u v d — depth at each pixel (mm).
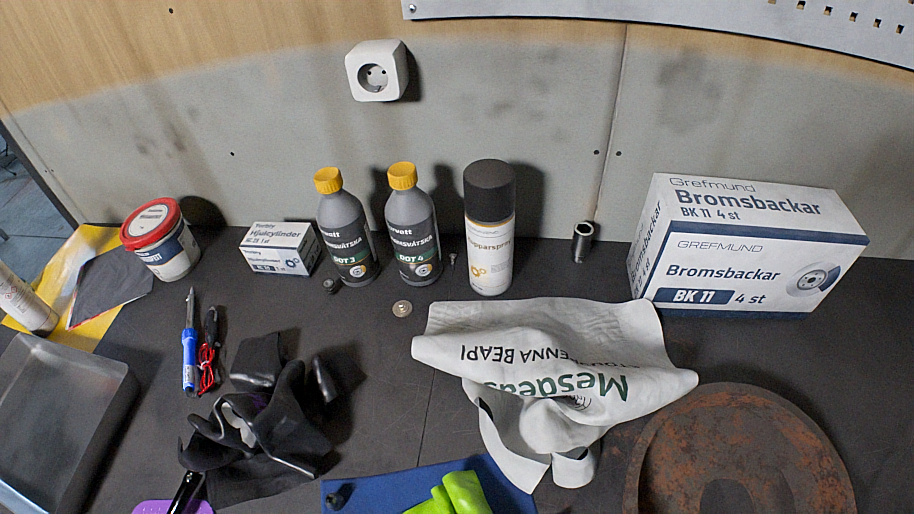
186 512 397
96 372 537
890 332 464
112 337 591
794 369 458
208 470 408
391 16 443
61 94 564
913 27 294
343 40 472
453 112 531
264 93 540
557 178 585
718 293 493
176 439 466
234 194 703
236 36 476
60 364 550
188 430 476
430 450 450
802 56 379
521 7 401
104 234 801
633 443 430
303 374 487
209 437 398
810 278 444
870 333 470
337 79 514
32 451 438
